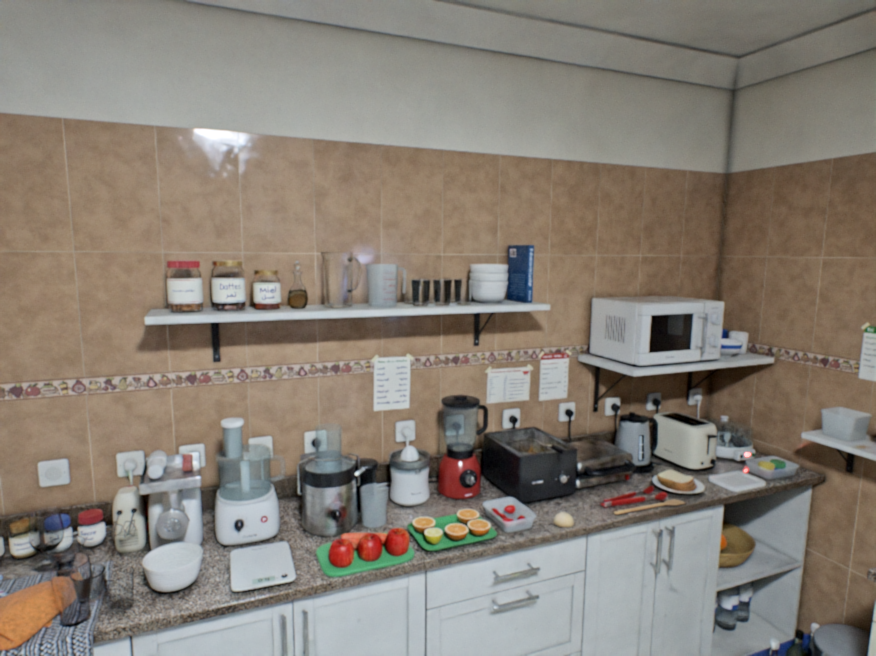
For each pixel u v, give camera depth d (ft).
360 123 6.725
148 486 5.149
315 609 5.306
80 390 5.992
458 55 7.071
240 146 6.259
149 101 5.867
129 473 6.180
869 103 7.100
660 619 7.085
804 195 7.913
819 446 7.891
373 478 6.591
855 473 7.469
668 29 7.403
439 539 5.797
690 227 8.913
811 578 8.089
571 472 6.974
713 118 8.784
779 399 8.407
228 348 6.507
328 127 6.591
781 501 8.376
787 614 8.376
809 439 7.275
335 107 6.590
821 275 7.751
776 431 8.476
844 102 7.370
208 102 6.078
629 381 8.873
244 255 6.433
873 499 7.281
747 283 8.804
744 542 8.315
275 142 6.392
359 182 6.818
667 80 8.349
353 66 6.603
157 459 5.578
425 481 6.810
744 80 8.617
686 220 8.862
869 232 7.172
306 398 6.938
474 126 7.285
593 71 7.846
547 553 6.245
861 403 7.358
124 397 6.164
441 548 5.711
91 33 5.598
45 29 5.454
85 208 5.783
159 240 6.082
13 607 4.479
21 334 5.723
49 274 5.743
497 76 7.310
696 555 7.213
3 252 5.572
